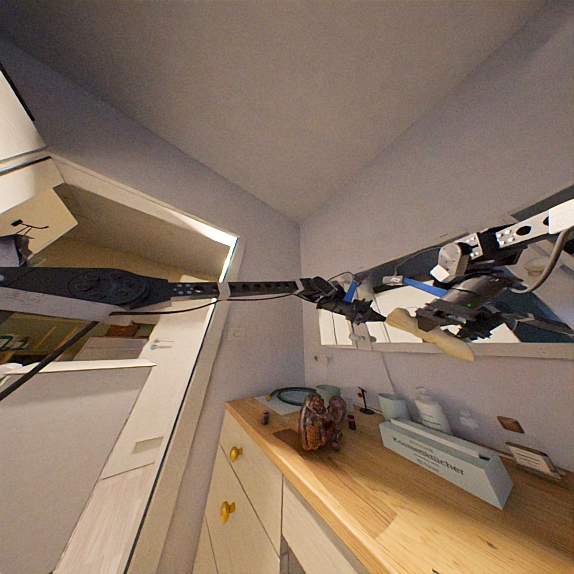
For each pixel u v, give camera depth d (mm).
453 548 169
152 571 358
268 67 756
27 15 650
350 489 236
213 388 592
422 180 742
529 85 550
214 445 524
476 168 585
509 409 357
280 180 1272
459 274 267
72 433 583
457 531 185
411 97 834
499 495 223
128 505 740
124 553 395
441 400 443
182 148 1081
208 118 933
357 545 175
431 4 608
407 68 748
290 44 697
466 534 182
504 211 483
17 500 477
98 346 1638
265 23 653
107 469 896
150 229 1869
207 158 1135
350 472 268
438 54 710
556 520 201
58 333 1672
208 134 1005
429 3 606
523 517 203
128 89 834
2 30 684
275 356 813
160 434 1069
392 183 882
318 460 294
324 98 845
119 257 2297
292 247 1410
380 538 176
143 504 424
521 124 528
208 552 365
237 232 1038
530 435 328
